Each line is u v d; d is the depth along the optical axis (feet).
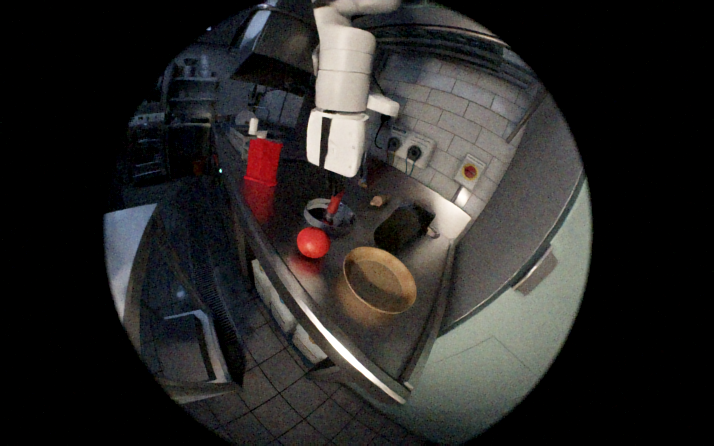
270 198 1.204
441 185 2.027
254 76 1.952
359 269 0.905
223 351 1.702
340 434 1.154
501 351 0.426
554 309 0.236
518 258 0.465
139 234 0.467
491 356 0.466
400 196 2.442
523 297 0.371
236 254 2.357
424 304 0.850
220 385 0.807
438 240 1.826
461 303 0.768
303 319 0.588
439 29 0.385
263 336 2.318
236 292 2.766
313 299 0.611
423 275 1.099
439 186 2.051
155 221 0.700
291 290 0.599
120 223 0.362
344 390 1.946
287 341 2.250
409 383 0.388
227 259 3.280
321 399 1.693
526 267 0.376
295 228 1.018
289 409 1.363
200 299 1.558
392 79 1.912
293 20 0.634
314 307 0.570
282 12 0.472
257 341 2.184
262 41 0.695
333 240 1.065
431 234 1.795
